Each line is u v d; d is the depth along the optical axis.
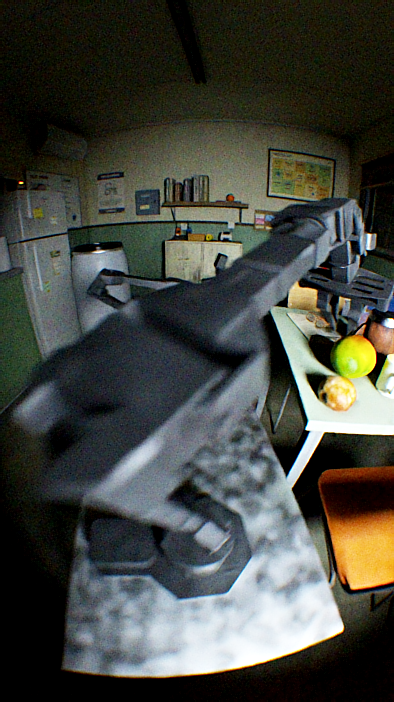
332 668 0.336
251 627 0.248
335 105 1.227
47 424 0.120
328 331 0.869
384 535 0.440
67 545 0.818
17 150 1.543
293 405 1.588
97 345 0.129
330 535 0.487
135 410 0.092
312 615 0.245
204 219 2.768
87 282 1.759
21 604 0.557
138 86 1.336
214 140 2.220
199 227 2.834
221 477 0.518
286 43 0.648
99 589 0.306
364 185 1.706
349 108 1.189
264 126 1.998
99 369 0.115
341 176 2.080
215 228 2.801
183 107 1.794
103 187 2.748
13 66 0.695
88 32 0.590
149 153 2.431
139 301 0.157
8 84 0.868
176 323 0.132
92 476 0.073
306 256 0.162
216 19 0.544
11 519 0.873
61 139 1.832
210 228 2.813
